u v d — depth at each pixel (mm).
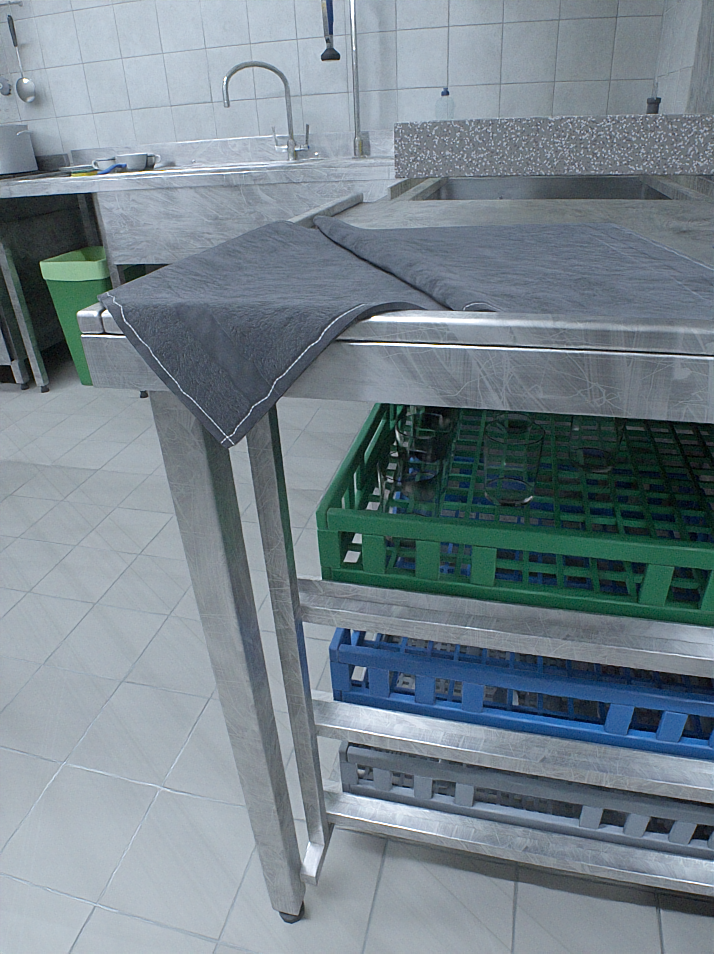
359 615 634
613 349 341
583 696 656
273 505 562
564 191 1500
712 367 331
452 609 624
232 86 2549
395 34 2316
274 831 734
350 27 2259
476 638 611
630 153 755
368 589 638
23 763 1111
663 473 819
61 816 1019
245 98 2561
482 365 363
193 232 2192
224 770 1088
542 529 573
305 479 1975
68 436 2345
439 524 590
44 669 1313
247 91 2545
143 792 1055
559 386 358
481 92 2346
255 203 2087
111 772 1091
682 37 1774
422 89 2390
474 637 611
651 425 956
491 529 579
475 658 805
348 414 2395
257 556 1635
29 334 2629
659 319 337
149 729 1170
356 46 2286
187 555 531
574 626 597
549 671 785
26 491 1991
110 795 1051
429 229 719
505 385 365
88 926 867
